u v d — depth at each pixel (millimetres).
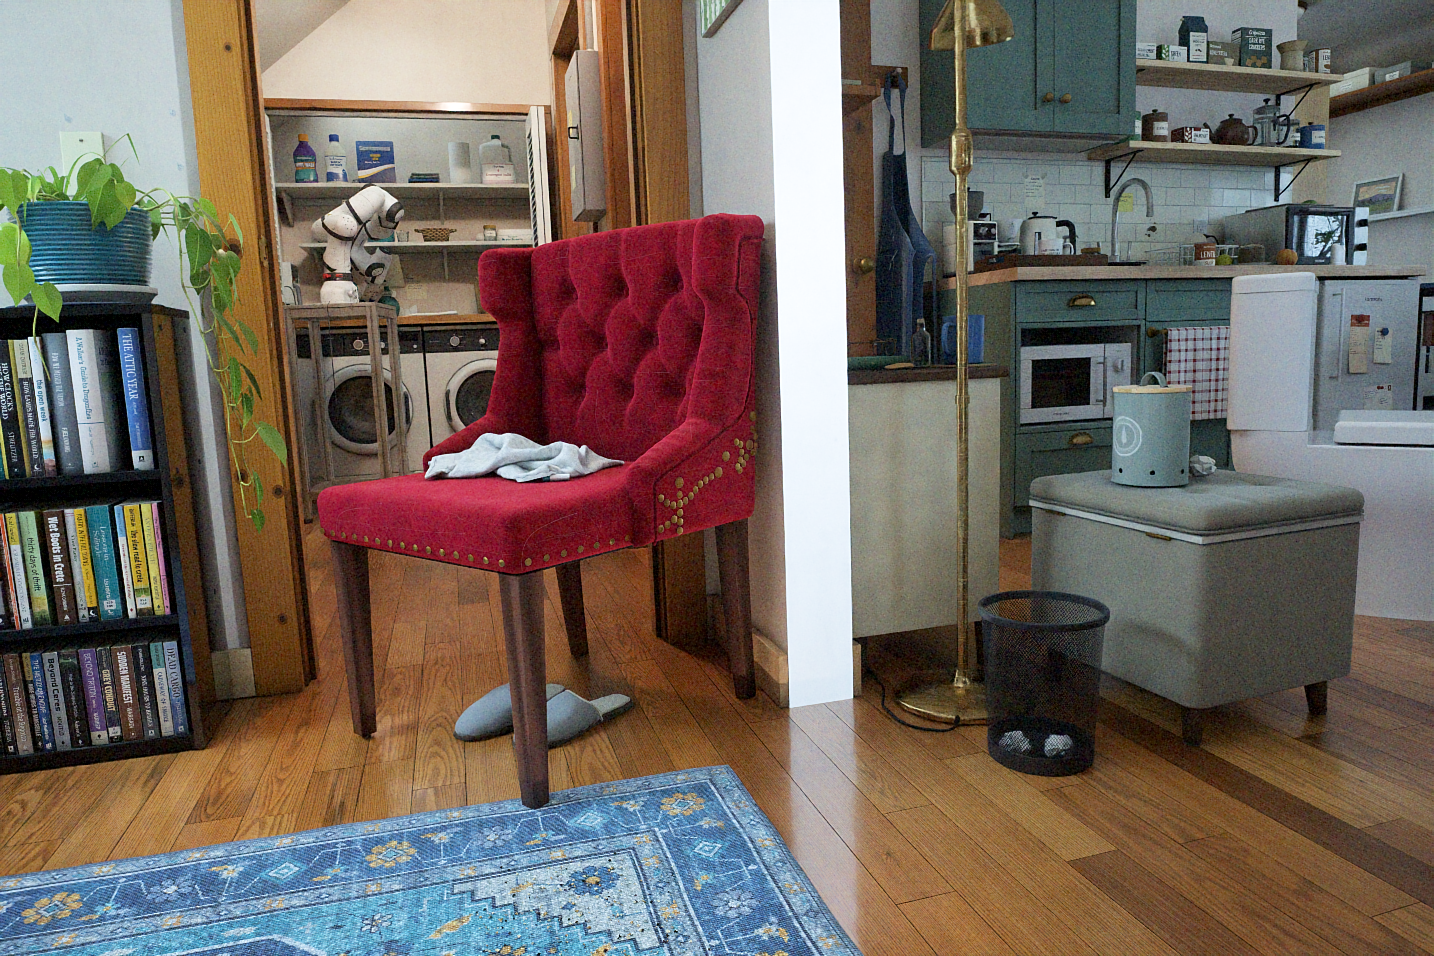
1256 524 1432
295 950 1038
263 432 1581
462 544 1329
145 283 1609
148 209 1608
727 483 1589
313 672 1964
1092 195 3652
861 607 1791
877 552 1786
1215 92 3771
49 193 1509
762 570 1811
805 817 1312
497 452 1574
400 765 1531
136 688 1583
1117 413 1596
